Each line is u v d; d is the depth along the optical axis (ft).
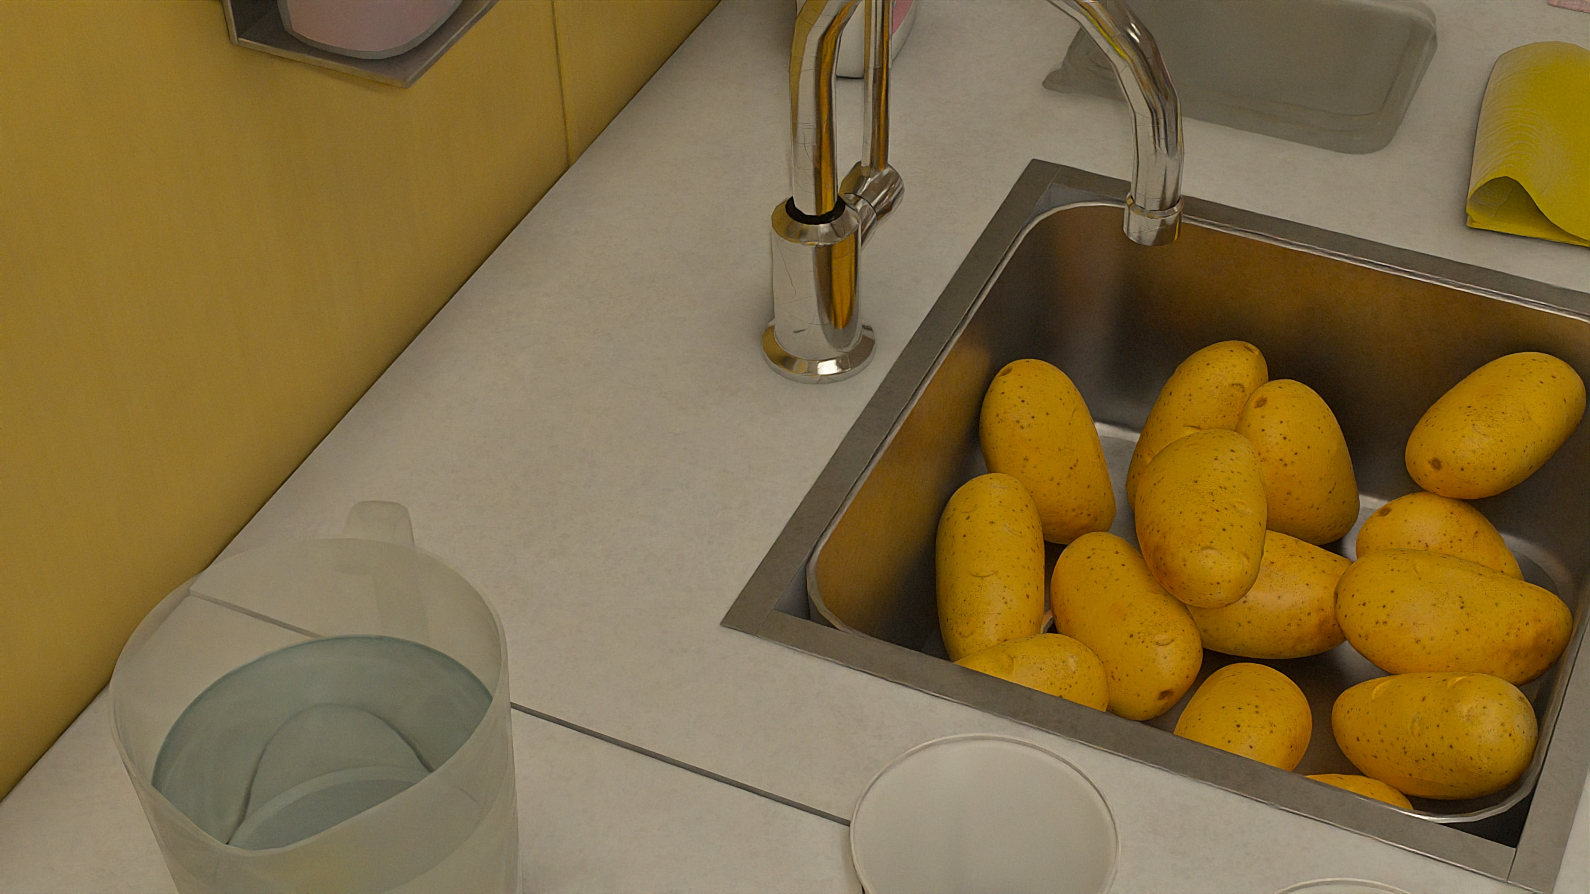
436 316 3.914
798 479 3.601
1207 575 3.672
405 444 3.683
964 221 4.065
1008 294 4.025
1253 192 4.104
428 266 3.863
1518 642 3.576
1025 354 4.199
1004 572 3.818
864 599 3.721
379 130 3.614
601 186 4.168
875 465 3.619
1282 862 3.047
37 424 3.053
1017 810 2.780
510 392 3.767
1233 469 3.780
